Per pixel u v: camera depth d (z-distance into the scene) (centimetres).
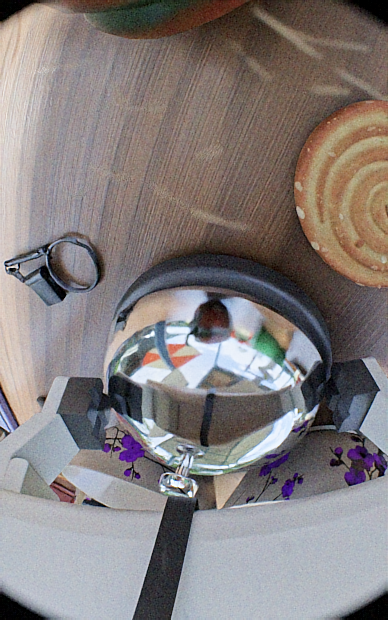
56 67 7.0
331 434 12.0
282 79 6.1
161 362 7.8
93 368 16.1
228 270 8.8
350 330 10.3
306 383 8.0
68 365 16.8
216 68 6.4
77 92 7.5
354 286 9.2
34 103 7.9
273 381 7.5
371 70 5.1
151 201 9.4
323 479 9.4
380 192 6.6
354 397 7.6
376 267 7.8
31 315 15.0
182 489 7.4
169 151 8.3
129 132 8.1
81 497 23.3
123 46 6.3
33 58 6.8
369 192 6.7
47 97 7.7
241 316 7.9
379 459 10.2
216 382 7.4
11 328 16.5
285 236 9.0
